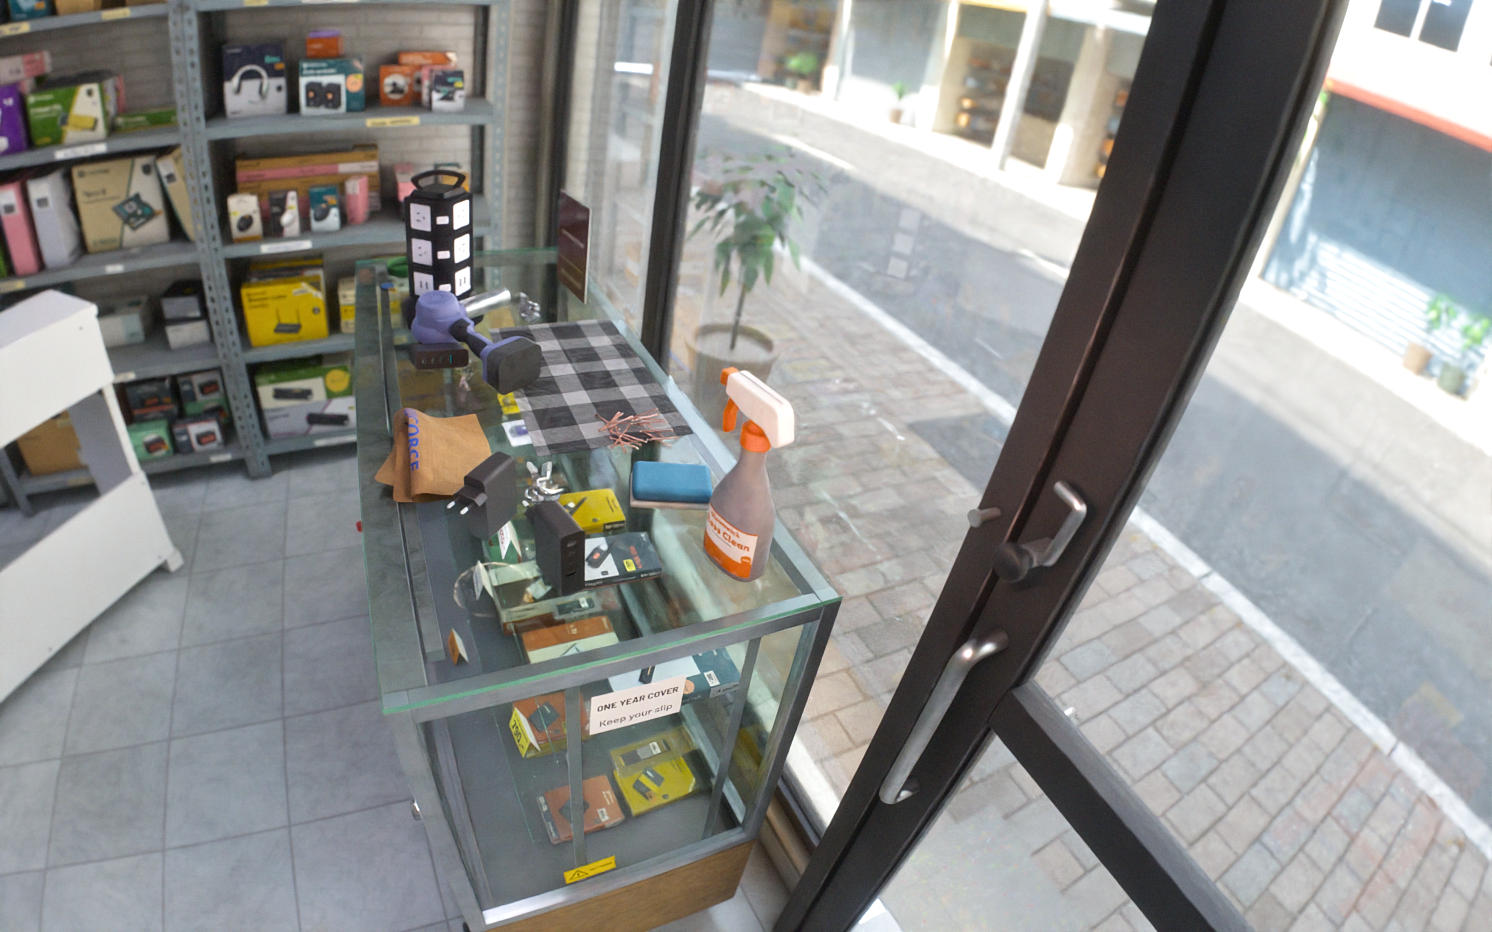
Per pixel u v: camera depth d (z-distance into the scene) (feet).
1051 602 2.018
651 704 2.529
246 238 5.773
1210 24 1.253
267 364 6.773
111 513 4.888
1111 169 1.557
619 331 4.159
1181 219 1.461
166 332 5.969
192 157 4.993
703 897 4.029
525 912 3.117
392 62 6.517
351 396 7.246
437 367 3.379
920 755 2.455
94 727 4.259
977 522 2.058
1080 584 1.960
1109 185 1.573
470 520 2.514
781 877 4.643
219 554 6.044
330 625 5.698
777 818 4.632
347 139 6.762
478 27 6.688
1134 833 1.803
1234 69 1.249
